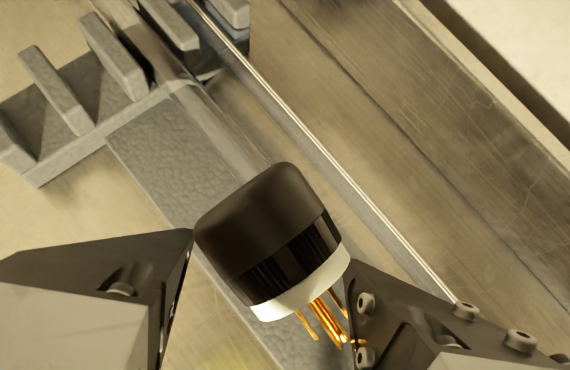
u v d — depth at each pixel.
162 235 0.110
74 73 0.268
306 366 0.245
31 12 0.302
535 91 0.237
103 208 0.269
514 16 0.220
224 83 0.300
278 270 0.099
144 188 0.265
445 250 0.281
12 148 0.226
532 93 0.239
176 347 0.251
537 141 0.215
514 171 0.238
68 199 0.269
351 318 0.116
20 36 0.297
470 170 0.267
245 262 0.099
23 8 0.303
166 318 0.088
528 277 0.280
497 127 0.229
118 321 0.058
